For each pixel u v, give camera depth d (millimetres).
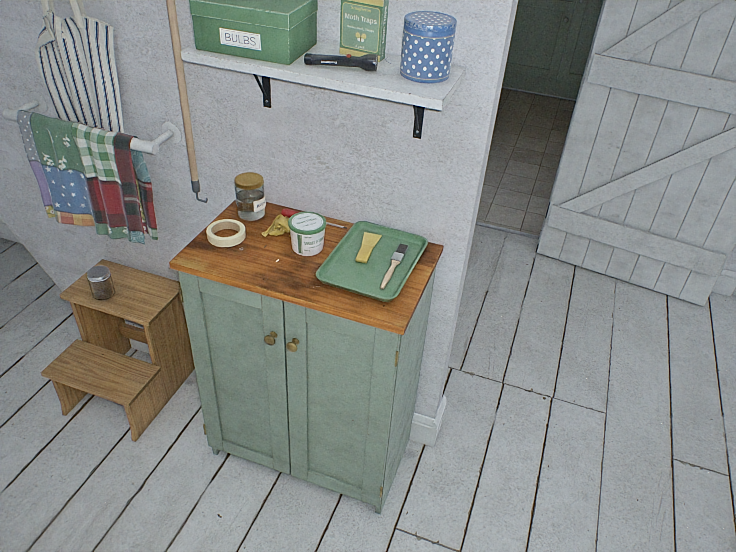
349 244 1706
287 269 1611
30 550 1867
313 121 1653
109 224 1955
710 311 2927
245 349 1742
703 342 2749
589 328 2782
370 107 1571
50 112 1967
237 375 1826
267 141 1741
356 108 1587
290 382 1744
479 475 2155
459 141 1540
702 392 2513
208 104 1739
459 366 2557
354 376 1646
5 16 1809
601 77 2589
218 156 1833
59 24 1680
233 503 2022
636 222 2870
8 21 1816
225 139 1788
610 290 3007
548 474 2170
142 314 2062
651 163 2694
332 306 1505
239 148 1790
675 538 2007
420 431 2211
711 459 2256
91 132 1784
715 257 2764
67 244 2327
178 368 2344
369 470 1857
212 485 2069
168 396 2326
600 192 2859
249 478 2097
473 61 1416
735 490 2158
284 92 1633
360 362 1606
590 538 1989
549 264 3150
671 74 2459
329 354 1630
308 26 1423
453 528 1993
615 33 2492
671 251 2846
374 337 1524
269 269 1607
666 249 2852
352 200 1756
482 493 2098
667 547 1979
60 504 1988
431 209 1683
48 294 2776
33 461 2106
